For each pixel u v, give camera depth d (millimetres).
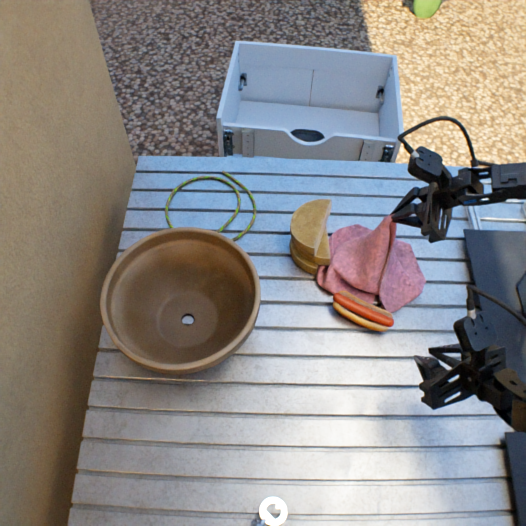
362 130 1970
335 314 961
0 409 743
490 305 944
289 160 1174
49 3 861
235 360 910
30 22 794
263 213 1104
